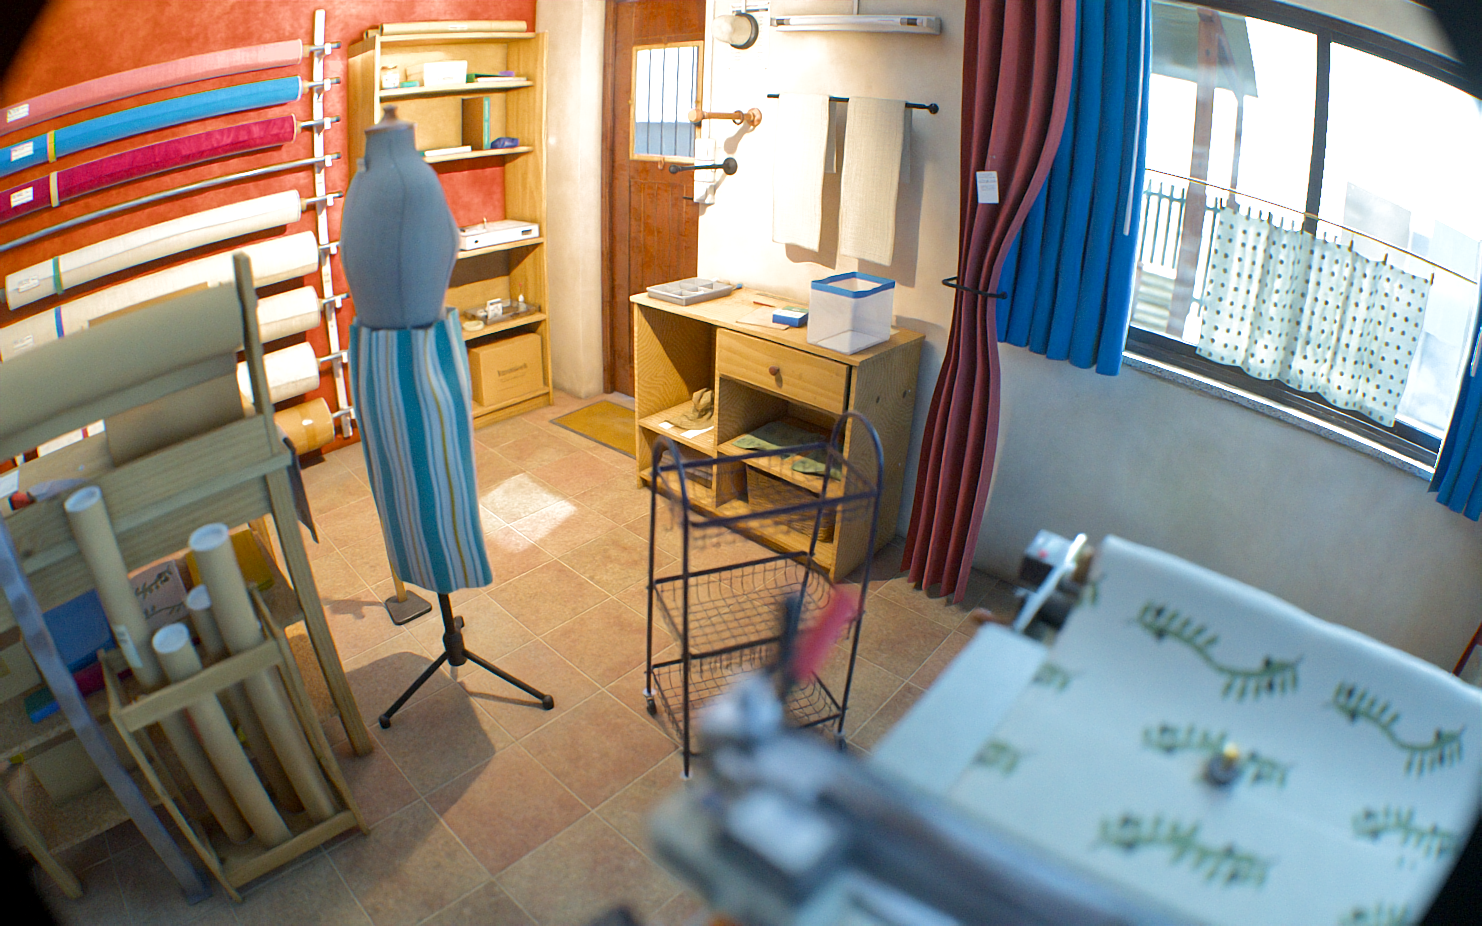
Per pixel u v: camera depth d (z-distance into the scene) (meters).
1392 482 1.467
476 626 2.184
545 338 3.608
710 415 2.894
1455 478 1.209
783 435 2.722
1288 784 0.603
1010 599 2.412
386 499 1.555
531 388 3.653
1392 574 1.509
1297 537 1.732
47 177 1.588
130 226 2.075
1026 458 2.325
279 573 1.582
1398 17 1.027
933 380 2.477
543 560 2.532
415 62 2.828
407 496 1.519
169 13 1.834
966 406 2.174
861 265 2.522
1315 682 0.695
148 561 1.111
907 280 2.421
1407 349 1.328
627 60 3.139
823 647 0.631
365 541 2.551
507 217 3.535
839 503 1.458
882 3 2.105
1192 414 1.892
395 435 1.455
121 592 0.968
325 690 1.618
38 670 1.042
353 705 1.596
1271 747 0.657
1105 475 2.147
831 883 0.415
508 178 3.437
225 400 1.368
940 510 2.281
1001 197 1.895
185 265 2.227
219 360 1.226
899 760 0.703
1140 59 1.509
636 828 1.565
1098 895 0.373
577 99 3.197
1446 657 1.381
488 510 2.812
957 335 2.098
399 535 1.588
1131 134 1.623
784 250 2.719
